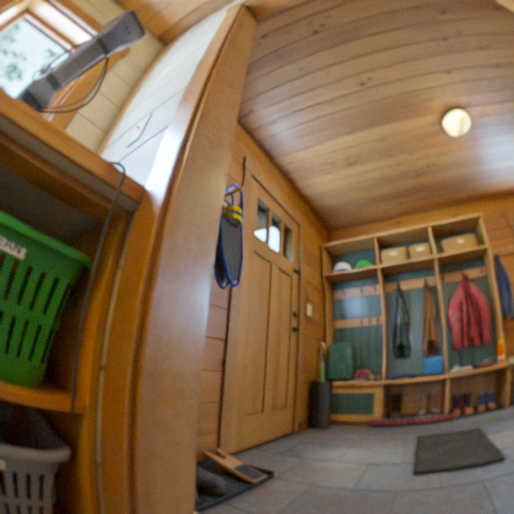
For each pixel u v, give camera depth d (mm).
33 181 380
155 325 367
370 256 3256
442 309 2342
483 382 1923
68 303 519
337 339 3081
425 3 933
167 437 328
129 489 250
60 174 380
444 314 2485
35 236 339
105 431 306
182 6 1176
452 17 943
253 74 1698
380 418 2091
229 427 1389
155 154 579
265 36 1404
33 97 385
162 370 358
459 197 2681
